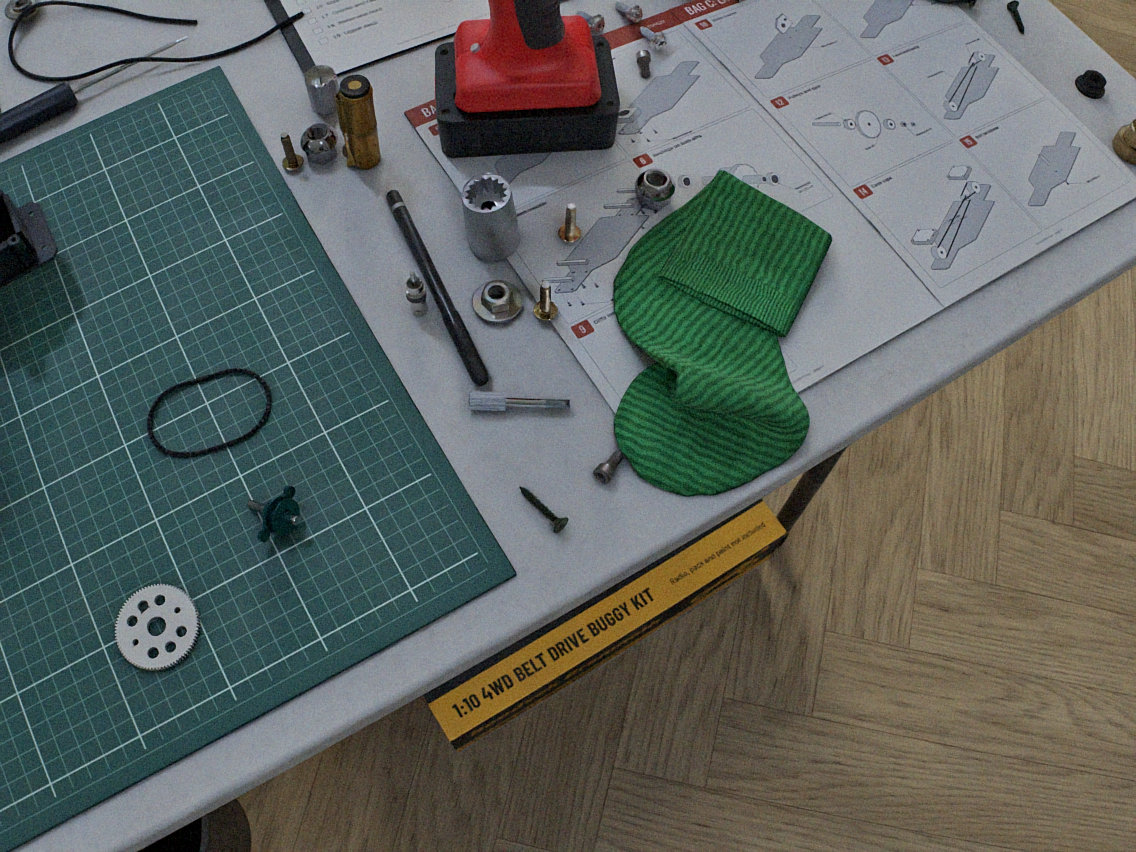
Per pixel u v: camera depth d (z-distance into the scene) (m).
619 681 1.186
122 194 0.567
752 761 1.148
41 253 0.505
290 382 0.514
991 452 1.349
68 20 0.642
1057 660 1.216
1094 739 1.170
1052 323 1.456
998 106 0.635
